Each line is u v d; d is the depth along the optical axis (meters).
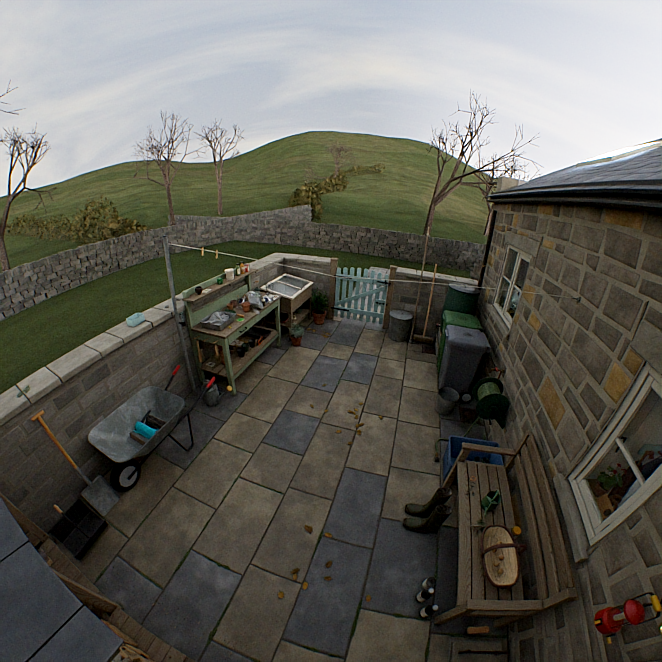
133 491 1.868
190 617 1.100
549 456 1.535
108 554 1.306
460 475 1.889
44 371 1.509
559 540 0.987
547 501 1.245
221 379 3.502
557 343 1.768
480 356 3.035
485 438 2.774
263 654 0.979
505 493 1.700
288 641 1.080
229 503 1.982
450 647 1.010
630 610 0.389
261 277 4.508
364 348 4.493
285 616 1.232
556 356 1.766
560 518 1.168
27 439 1.216
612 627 0.409
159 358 2.620
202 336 2.975
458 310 3.893
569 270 1.702
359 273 4.906
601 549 0.754
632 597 0.458
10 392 1.220
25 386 1.315
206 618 1.122
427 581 1.470
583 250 1.518
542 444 1.668
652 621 0.328
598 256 1.337
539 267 2.238
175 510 1.817
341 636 1.133
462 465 1.976
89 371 1.796
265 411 3.054
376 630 1.169
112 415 1.974
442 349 3.725
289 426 2.880
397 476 2.365
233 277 3.444
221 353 3.232
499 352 3.052
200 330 2.916
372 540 1.795
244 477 2.241
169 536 1.602
